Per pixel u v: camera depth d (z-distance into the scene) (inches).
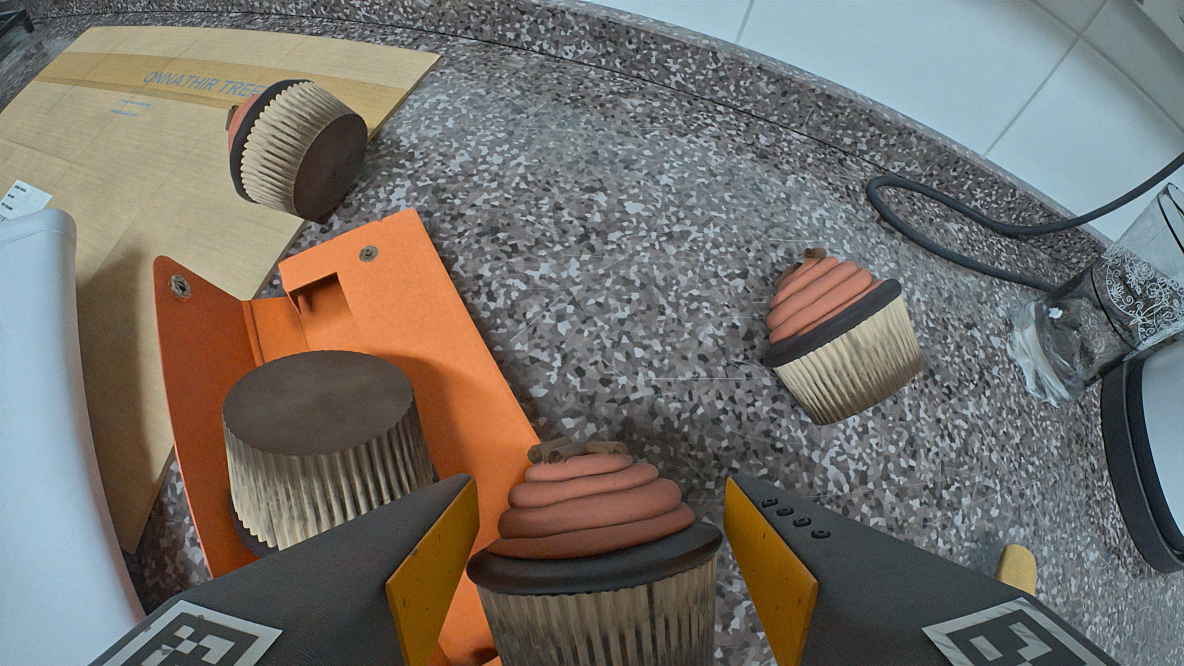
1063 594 7.21
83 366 6.17
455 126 10.48
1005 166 11.58
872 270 10.43
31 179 7.70
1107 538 7.98
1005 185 11.24
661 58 11.62
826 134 12.11
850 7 9.74
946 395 9.15
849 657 2.08
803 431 8.27
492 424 6.58
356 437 4.23
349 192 9.17
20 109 8.81
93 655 3.26
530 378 7.97
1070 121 9.52
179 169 8.62
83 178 8.04
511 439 6.53
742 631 6.51
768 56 11.32
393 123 10.28
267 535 3.97
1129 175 9.72
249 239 8.11
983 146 11.39
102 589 3.75
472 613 6.08
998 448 8.73
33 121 8.64
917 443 8.49
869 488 7.92
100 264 7.17
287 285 7.00
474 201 9.51
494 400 6.75
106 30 11.21
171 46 10.84
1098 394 10.13
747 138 11.87
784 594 2.99
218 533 4.07
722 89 11.93
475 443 6.42
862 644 2.03
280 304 7.59
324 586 2.29
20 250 4.43
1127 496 8.20
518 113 10.97
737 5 10.63
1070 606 7.08
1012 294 11.16
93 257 7.20
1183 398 7.32
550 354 8.23
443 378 6.77
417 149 9.98
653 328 8.78
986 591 2.04
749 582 3.79
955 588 2.15
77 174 8.06
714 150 11.39
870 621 2.11
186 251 7.73
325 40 11.43
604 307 8.82
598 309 8.78
